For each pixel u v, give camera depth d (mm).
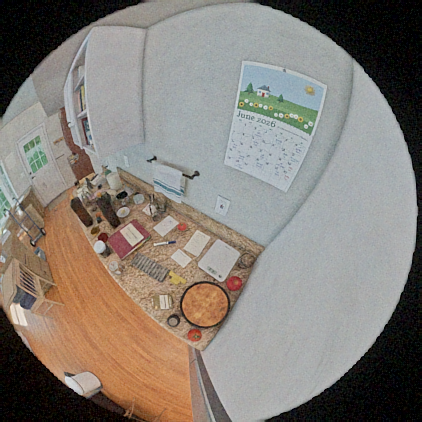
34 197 1348
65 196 2169
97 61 150
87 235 694
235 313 433
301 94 185
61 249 1313
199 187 692
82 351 423
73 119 508
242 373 105
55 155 1641
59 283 944
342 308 59
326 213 216
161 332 940
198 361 352
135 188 1081
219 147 485
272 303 250
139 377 447
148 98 481
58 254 1236
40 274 688
